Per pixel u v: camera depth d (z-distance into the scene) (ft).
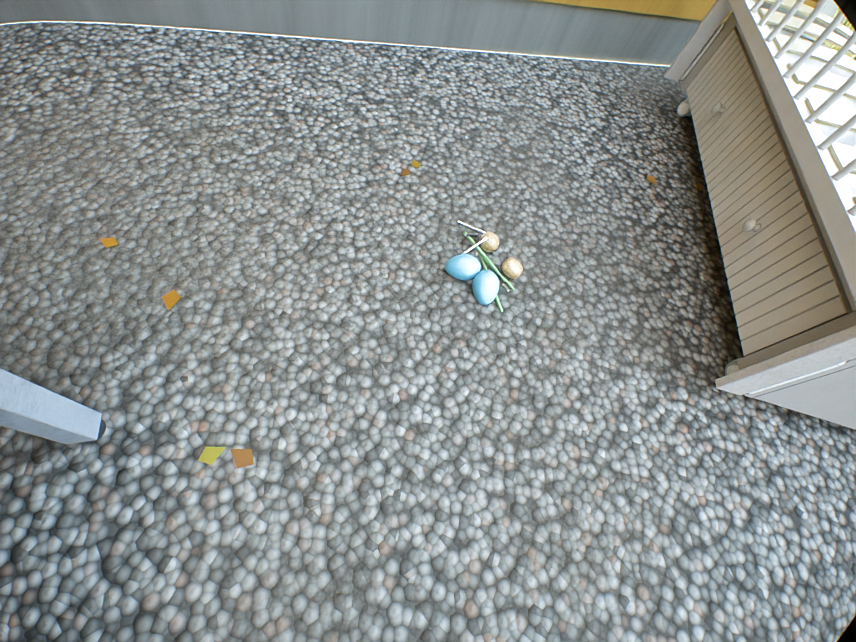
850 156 2.331
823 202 2.221
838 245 2.069
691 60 4.345
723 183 3.350
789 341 2.372
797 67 2.713
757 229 2.845
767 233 2.759
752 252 2.839
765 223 2.801
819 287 2.301
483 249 2.990
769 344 2.499
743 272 2.866
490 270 2.761
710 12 3.960
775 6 3.080
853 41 2.256
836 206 2.138
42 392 1.611
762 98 3.191
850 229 2.029
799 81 2.778
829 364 2.058
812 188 2.314
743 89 3.448
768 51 3.005
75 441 1.905
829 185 2.213
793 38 2.797
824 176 2.258
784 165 2.784
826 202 2.203
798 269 2.453
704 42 4.180
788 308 2.443
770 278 2.631
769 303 2.584
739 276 2.891
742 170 3.175
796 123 2.559
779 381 2.304
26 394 1.526
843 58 3.076
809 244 2.428
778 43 3.070
